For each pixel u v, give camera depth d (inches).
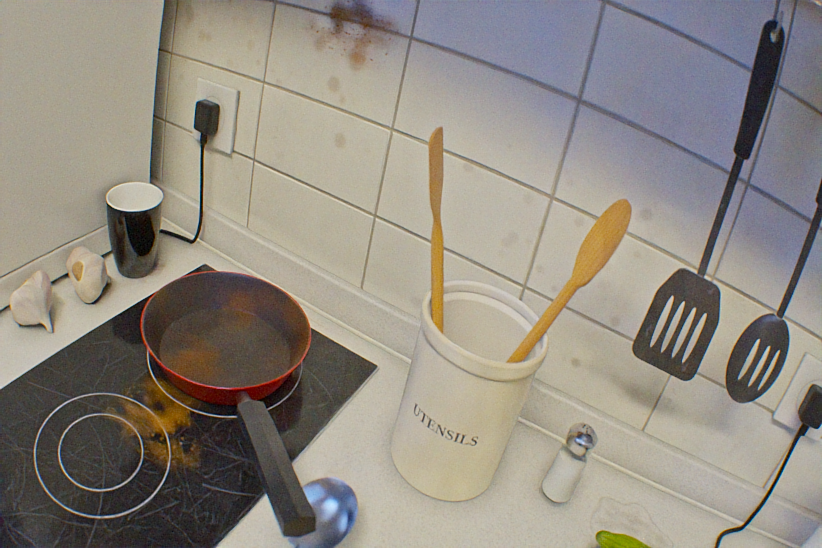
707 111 18.75
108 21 22.28
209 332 25.09
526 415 25.83
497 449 20.30
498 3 21.20
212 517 17.27
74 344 21.72
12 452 15.88
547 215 23.25
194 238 31.18
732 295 20.34
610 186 21.56
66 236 24.64
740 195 19.07
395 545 18.68
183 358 23.15
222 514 17.52
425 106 24.07
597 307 23.38
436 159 18.09
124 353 22.41
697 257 20.68
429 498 20.91
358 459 21.76
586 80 20.73
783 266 18.86
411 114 24.47
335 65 25.35
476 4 21.61
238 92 28.09
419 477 20.79
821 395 18.15
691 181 19.91
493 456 20.40
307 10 25.13
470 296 22.18
